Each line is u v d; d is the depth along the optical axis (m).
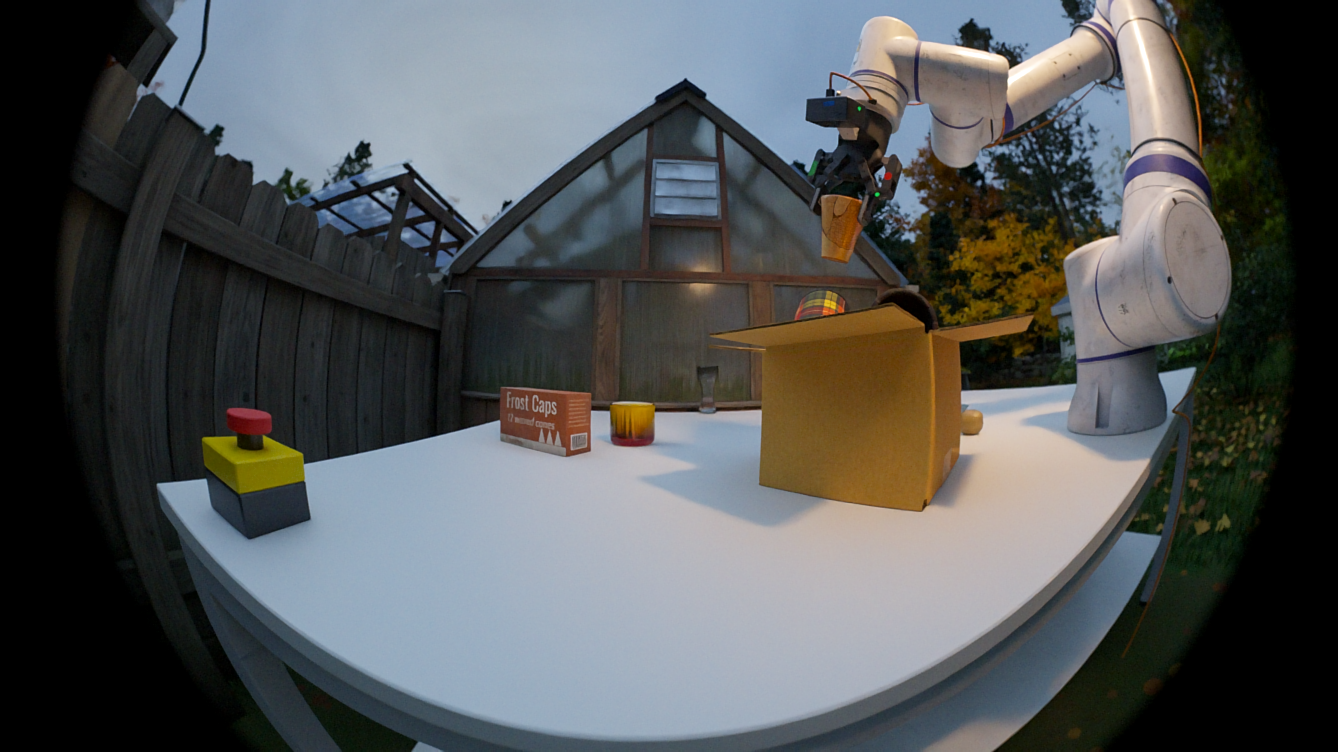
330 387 0.742
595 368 1.555
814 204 0.474
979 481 0.256
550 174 1.728
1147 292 0.137
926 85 0.355
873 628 0.104
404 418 1.135
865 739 0.060
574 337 1.583
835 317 0.251
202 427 0.240
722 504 0.322
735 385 1.590
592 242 1.687
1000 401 0.769
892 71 0.372
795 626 0.121
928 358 0.258
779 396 0.384
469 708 0.052
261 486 0.095
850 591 0.143
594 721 0.061
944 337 0.306
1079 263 0.299
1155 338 0.139
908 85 0.375
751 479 0.408
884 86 0.378
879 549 0.185
